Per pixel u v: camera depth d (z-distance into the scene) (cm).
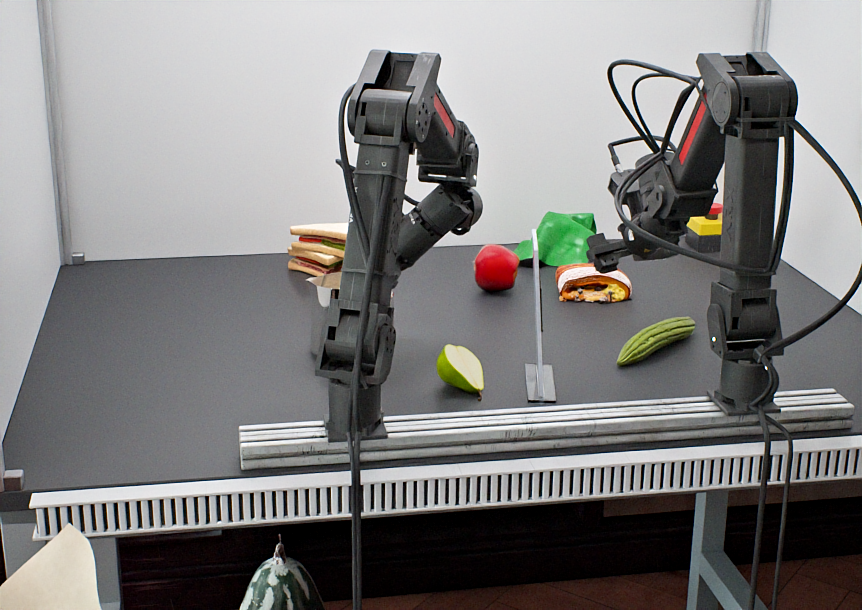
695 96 234.5
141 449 154.2
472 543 286.3
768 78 151.5
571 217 230.8
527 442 154.4
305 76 221.0
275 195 226.8
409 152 153.6
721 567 254.5
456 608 280.3
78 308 201.5
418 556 283.9
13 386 166.0
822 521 299.9
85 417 162.7
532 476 151.6
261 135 222.9
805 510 299.5
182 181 223.2
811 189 217.1
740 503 297.0
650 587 289.2
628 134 234.6
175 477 147.4
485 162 231.6
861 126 199.4
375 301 148.7
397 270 173.9
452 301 206.5
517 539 288.2
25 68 191.1
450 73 225.2
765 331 157.7
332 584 281.0
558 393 171.5
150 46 214.9
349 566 280.4
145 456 152.4
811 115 215.8
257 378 175.4
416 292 210.5
